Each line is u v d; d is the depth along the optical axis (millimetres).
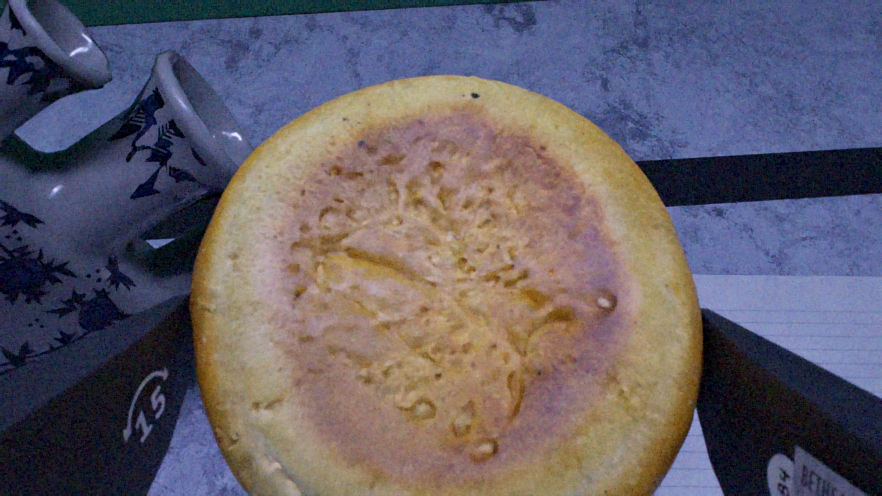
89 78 195
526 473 84
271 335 92
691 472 288
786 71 477
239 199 102
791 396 80
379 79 476
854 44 499
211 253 100
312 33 516
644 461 88
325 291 96
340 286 96
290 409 88
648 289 95
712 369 99
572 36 509
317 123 107
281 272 95
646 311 93
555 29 516
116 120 226
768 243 372
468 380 91
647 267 96
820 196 395
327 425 87
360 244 99
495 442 87
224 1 522
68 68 189
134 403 88
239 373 92
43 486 73
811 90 462
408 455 86
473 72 480
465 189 102
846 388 80
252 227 98
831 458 74
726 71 478
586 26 518
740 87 465
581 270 96
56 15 206
